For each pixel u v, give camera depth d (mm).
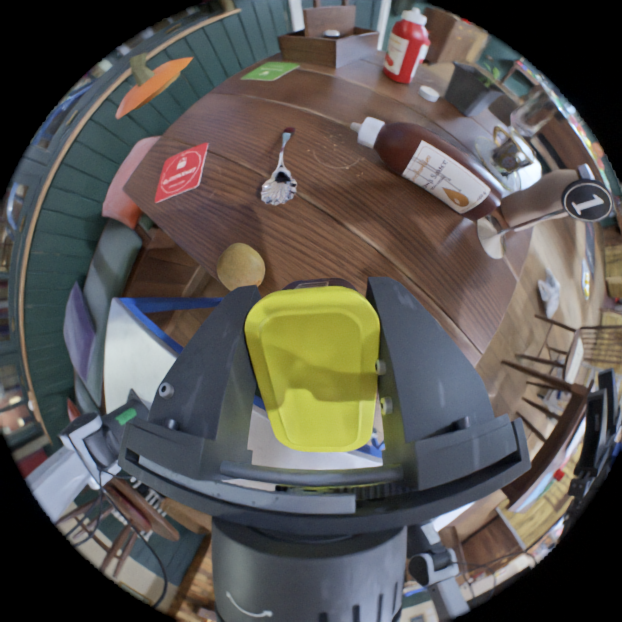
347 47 118
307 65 171
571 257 752
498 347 900
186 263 775
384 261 203
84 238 419
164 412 52
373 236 201
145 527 265
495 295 197
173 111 375
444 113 170
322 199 200
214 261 212
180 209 209
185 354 68
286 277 210
